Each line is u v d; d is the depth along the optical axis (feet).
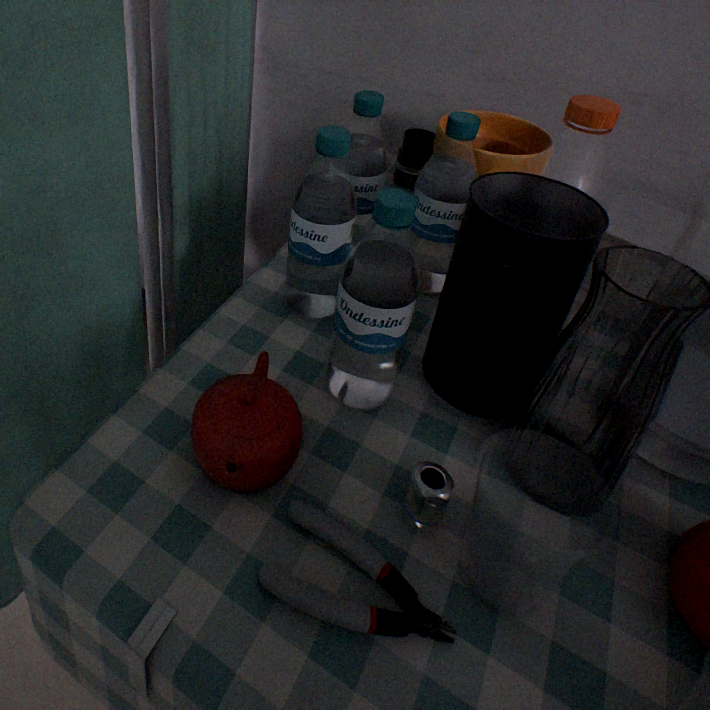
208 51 2.485
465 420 1.704
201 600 1.269
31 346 2.034
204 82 2.441
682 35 2.444
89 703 3.036
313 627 1.235
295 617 1.249
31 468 2.282
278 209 4.063
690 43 2.440
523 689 1.158
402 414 1.712
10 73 1.567
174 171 2.176
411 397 1.767
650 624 1.267
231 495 1.477
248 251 4.402
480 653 1.208
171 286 2.298
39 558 1.340
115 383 2.361
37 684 3.094
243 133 3.709
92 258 2.009
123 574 1.307
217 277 3.481
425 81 3.119
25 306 1.945
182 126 2.220
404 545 1.389
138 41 1.715
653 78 2.562
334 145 1.737
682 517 1.479
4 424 2.110
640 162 2.727
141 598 1.268
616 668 1.195
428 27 2.992
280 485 1.506
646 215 2.222
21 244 1.830
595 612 1.283
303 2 3.309
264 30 3.523
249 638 1.213
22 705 3.017
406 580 1.287
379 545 1.386
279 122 3.748
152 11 1.740
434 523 1.386
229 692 1.134
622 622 1.268
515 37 2.792
